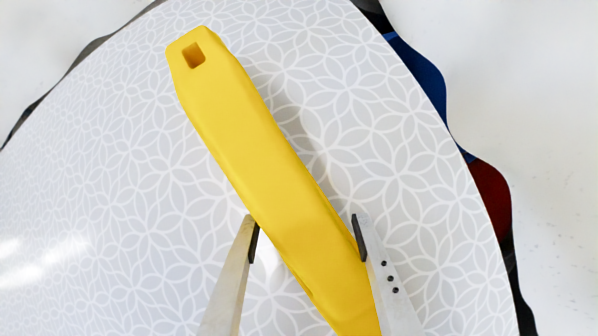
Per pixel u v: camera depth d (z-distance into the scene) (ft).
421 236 0.549
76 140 0.647
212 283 0.536
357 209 0.569
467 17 0.429
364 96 0.635
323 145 0.607
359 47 0.675
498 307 0.485
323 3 0.729
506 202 2.069
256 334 0.505
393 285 0.288
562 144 0.317
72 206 0.588
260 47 0.685
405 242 0.548
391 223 0.559
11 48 0.416
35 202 0.596
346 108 0.628
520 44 0.278
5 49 0.398
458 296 0.506
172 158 0.612
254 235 0.391
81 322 0.489
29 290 0.501
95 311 0.504
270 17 0.717
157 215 0.577
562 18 0.165
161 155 0.615
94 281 0.529
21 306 0.477
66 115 0.681
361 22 0.702
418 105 0.627
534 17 0.223
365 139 0.607
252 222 0.419
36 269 0.527
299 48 0.678
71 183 0.608
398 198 0.572
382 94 0.636
